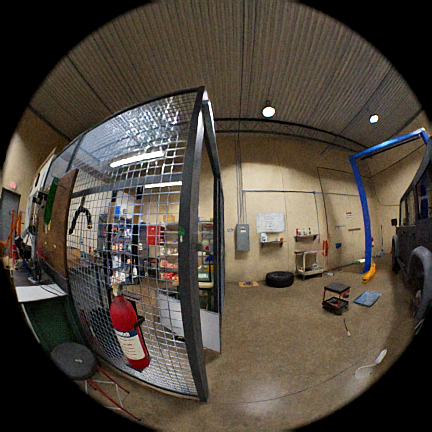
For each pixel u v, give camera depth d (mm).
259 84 2368
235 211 4090
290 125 3744
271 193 4147
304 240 3823
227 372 654
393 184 2553
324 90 1974
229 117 3708
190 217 538
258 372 619
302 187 4143
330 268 3576
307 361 591
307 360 605
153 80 1992
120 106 2427
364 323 678
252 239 3916
